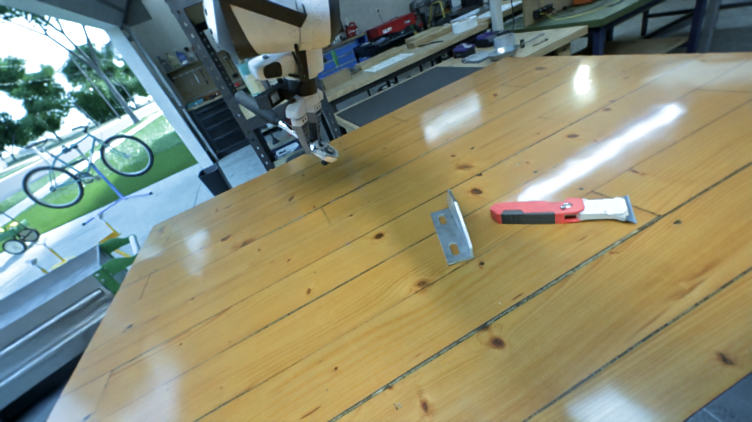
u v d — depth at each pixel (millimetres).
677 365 267
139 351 520
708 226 359
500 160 619
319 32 440
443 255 461
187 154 6653
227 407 379
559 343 311
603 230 402
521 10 2242
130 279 746
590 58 892
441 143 773
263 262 610
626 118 589
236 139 5384
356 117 1601
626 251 367
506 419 276
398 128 964
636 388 263
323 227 640
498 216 467
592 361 289
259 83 1508
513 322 344
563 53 1632
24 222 4845
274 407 358
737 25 2811
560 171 528
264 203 844
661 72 686
